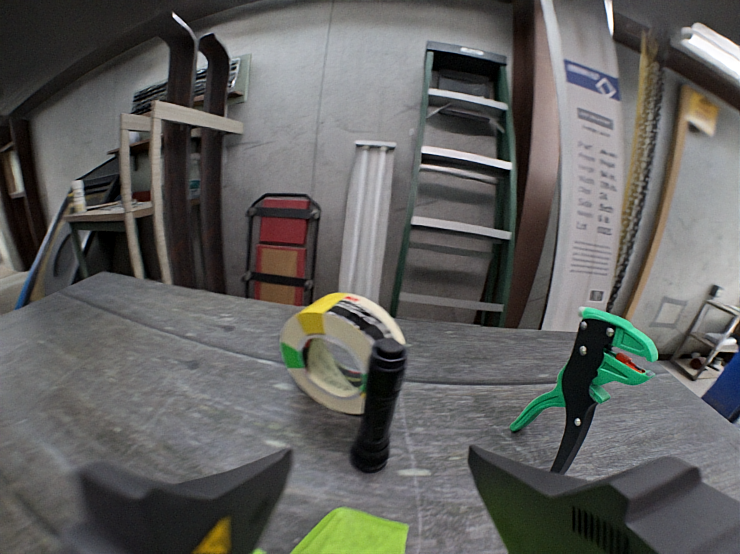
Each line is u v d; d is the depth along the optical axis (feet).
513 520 0.169
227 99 3.253
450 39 2.885
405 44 3.037
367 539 0.407
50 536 0.192
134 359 0.844
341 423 0.789
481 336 1.372
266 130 3.848
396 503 0.521
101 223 2.769
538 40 2.003
